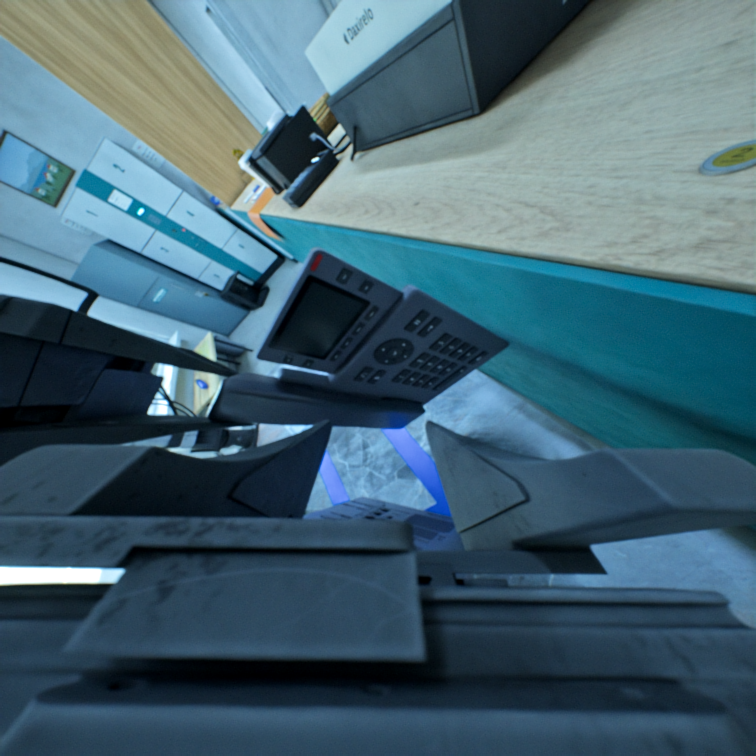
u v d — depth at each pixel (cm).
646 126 16.0
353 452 39.3
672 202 13.3
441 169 28.5
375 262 43.3
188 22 337.0
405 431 35.4
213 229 261.5
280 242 142.7
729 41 15.1
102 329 10.7
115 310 228.3
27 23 88.6
